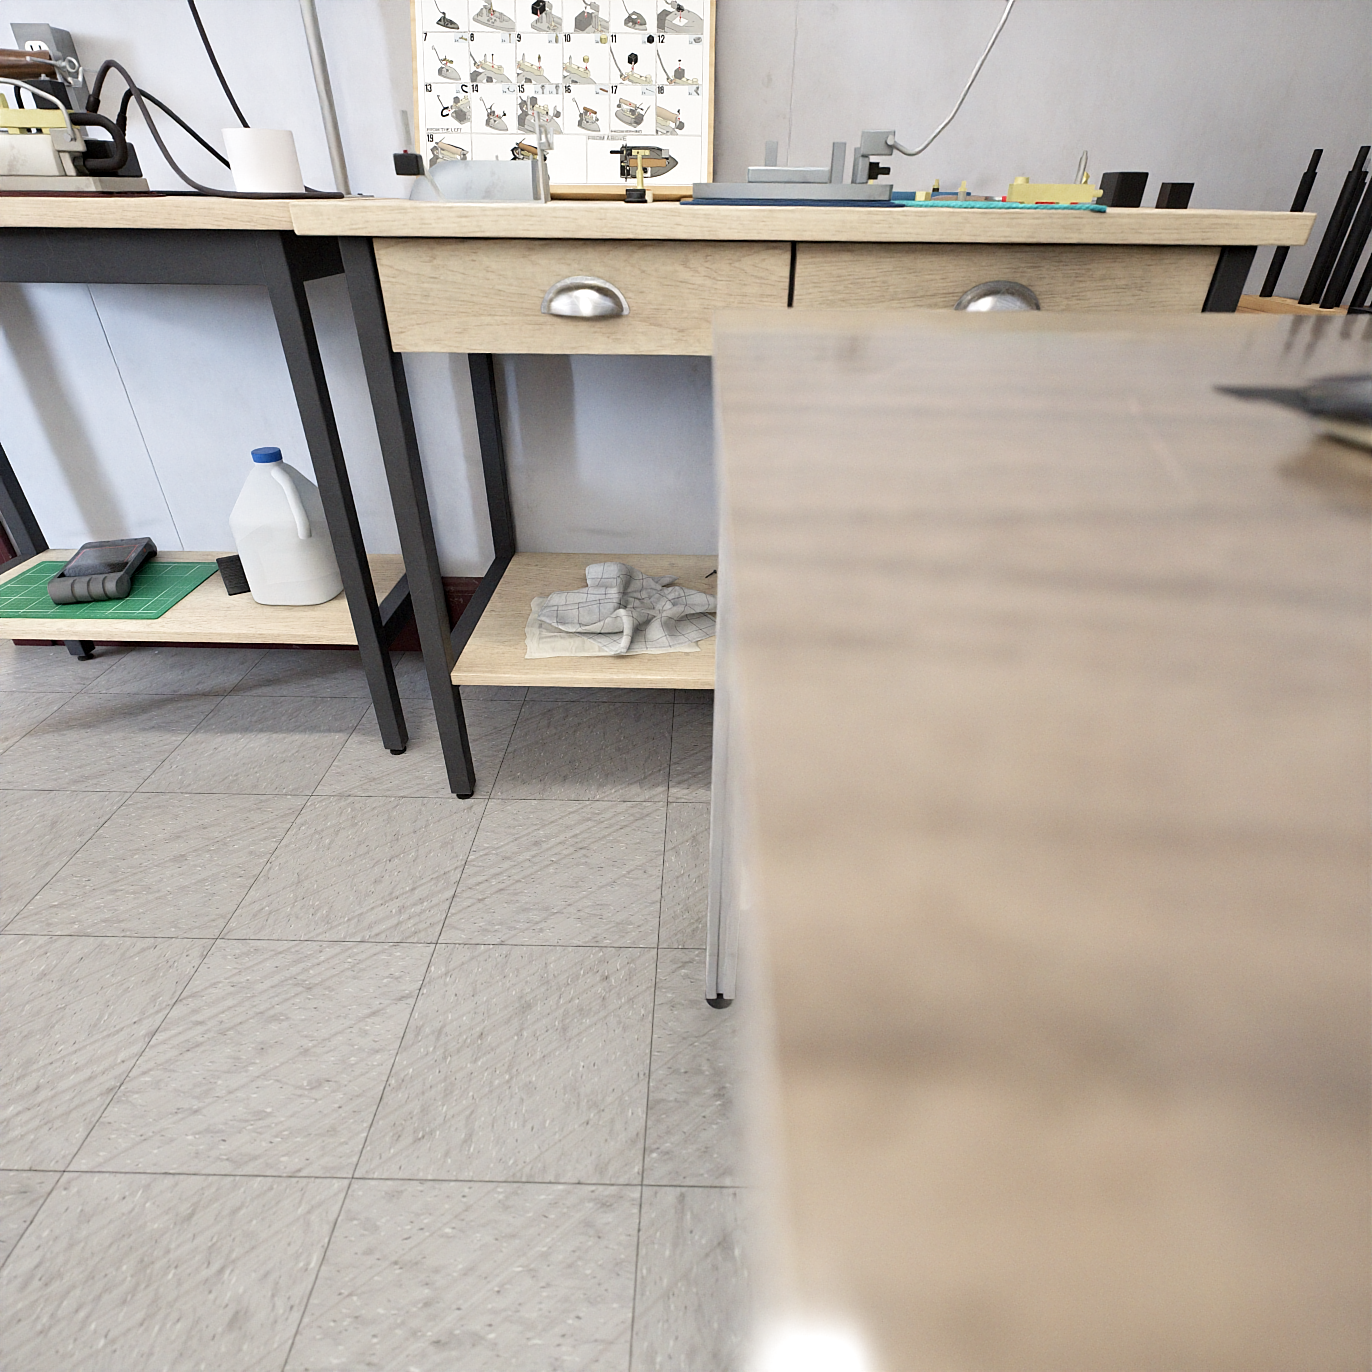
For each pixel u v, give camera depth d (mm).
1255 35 1168
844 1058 81
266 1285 740
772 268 892
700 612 1374
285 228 954
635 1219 790
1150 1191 70
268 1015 981
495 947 1072
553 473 1546
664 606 1356
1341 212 1128
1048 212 829
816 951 92
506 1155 841
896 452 268
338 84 1220
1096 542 201
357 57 1201
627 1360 695
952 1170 71
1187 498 230
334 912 1121
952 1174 71
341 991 1011
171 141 1263
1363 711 136
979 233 840
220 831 1260
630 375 1444
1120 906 98
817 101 1220
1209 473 251
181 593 1417
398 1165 832
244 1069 921
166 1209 794
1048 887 101
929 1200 69
